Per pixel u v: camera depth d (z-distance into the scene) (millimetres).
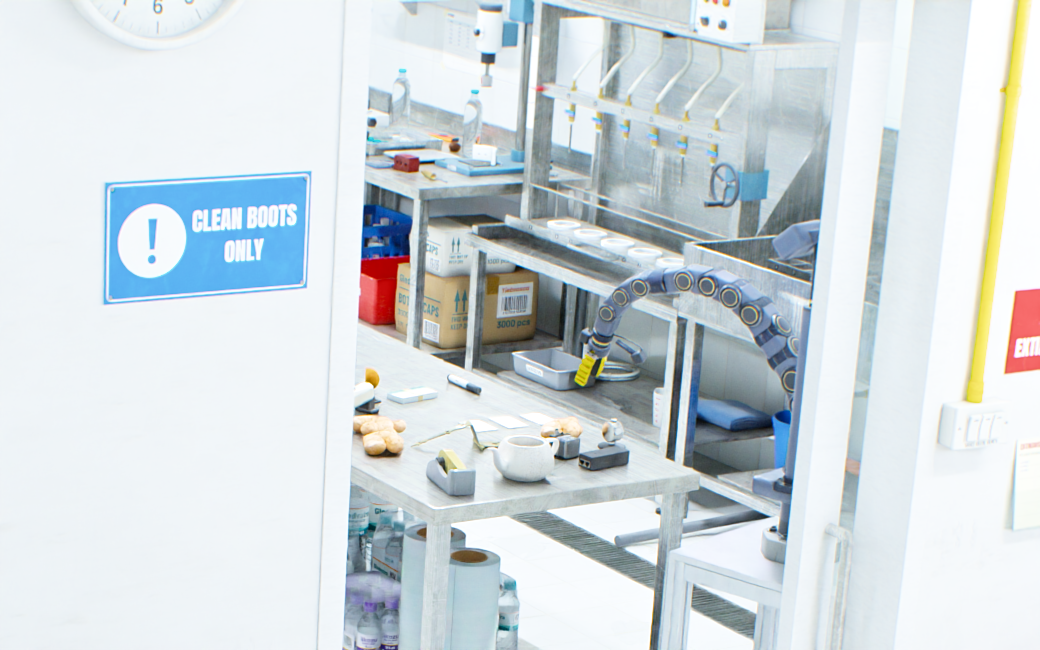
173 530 3705
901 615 4491
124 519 3659
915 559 4467
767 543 5722
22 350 3500
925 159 4284
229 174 3577
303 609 3860
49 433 3558
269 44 3548
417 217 9101
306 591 3853
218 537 3747
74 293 3513
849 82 4264
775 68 8111
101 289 3532
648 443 8468
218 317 3637
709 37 8060
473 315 9172
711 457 9068
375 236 9951
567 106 9482
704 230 8510
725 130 8300
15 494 3560
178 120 3513
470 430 6282
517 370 9119
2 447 3528
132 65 3455
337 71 3614
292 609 3850
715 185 8788
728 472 8927
